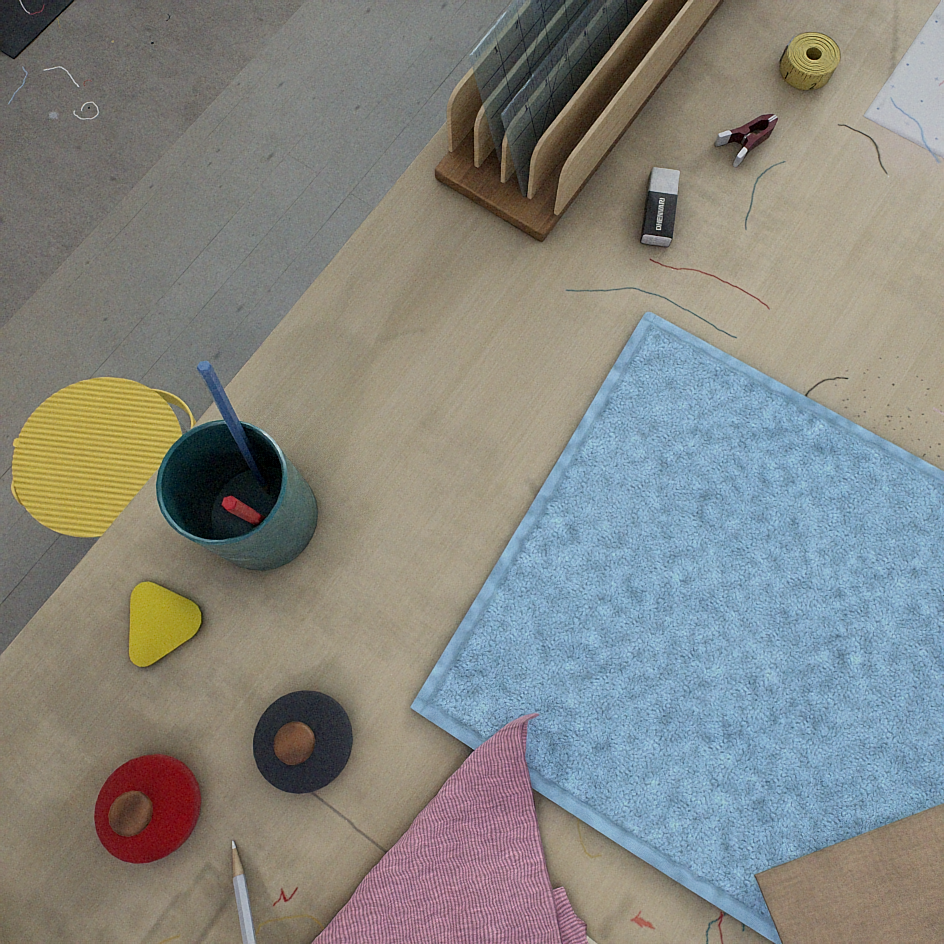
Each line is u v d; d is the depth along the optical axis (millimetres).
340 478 559
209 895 488
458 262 605
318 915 485
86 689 521
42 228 1638
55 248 1626
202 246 1627
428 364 582
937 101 642
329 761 492
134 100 1722
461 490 557
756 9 667
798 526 544
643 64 572
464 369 581
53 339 1572
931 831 489
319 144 1692
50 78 1737
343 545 546
